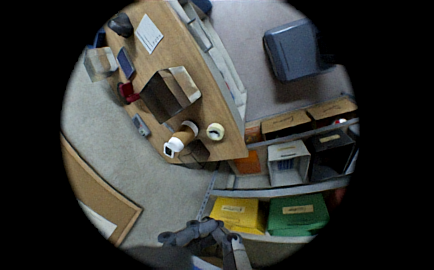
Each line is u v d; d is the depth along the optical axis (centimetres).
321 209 26.9
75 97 25.7
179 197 62.1
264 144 80.2
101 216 24.2
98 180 28.2
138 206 39.7
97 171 29.8
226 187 113.7
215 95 27.6
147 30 20.5
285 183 77.7
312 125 78.6
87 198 22.6
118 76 34.3
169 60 25.1
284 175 84.2
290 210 35.5
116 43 24.9
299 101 93.3
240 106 74.7
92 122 31.8
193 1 49.7
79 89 27.1
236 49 87.4
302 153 55.5
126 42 24.1
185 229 8.1
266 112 116.0
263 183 94.5
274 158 65.8
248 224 40.4
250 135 129.4
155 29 20.0
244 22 68.8
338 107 59.9
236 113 41.0
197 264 30.0
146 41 22.7
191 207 67.2
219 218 50.5
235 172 114.6
